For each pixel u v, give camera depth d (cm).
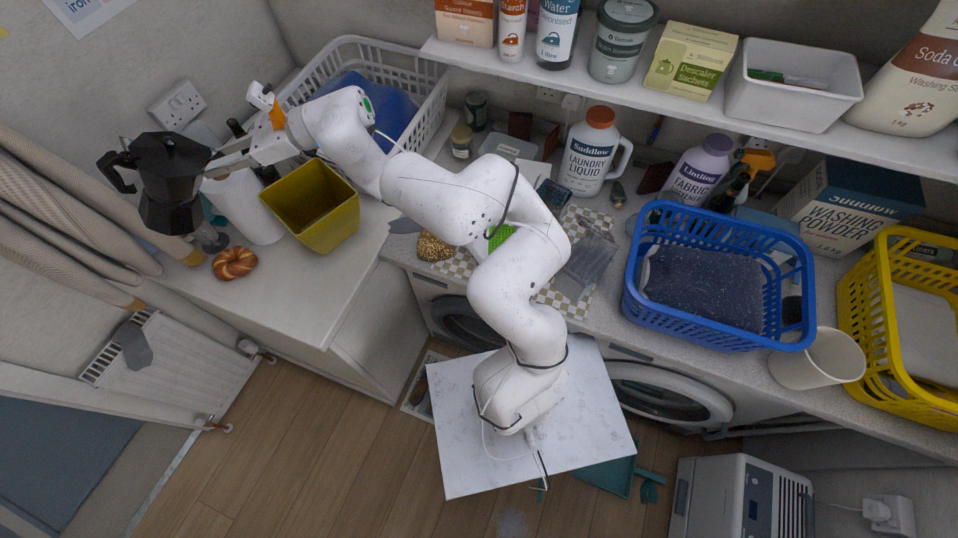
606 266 97.7
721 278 89.4
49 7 84.0
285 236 113.1
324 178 110.8
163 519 156.3
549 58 81.6
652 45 88.2
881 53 81.8
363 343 120.4
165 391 132.3
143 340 115.6
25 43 82.5
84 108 95.2
